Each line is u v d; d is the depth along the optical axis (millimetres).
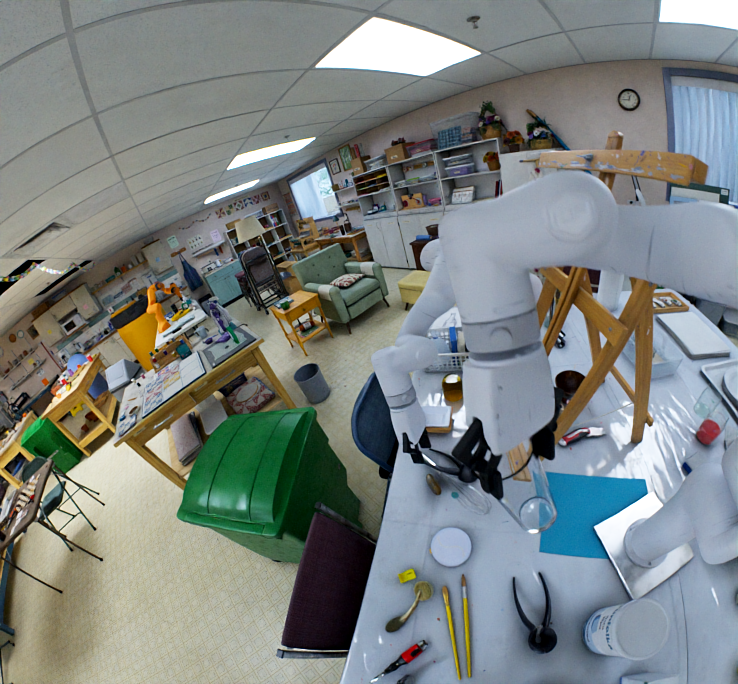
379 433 1003
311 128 2518
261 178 4681
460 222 204
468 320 235
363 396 1017
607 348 401
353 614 565
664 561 319
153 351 3902
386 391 610
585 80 1459
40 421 1952
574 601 362
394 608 470
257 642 836
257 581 1116
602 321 404
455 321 1367
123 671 550
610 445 614
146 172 1592
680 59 710
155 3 283
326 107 1973
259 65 937
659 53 767
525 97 1950
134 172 1448
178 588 1083
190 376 1536
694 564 274
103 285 4083
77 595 917
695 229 128
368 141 3667
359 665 371
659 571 310
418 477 747
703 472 243
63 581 987
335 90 1621
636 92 1198
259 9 528
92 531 1453
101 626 767
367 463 1630
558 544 476
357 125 2999
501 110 2204
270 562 1203
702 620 167
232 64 830
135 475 1982
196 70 745
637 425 536
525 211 169
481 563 506
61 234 1491
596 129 1692
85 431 2463
